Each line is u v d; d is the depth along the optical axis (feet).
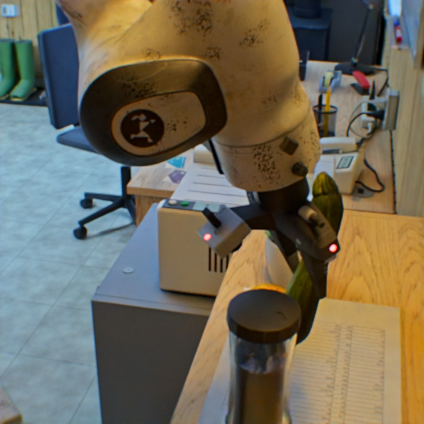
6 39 16.368
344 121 7.848
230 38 1.619
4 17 16.348
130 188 6.216
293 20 13.056
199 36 1.620
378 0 14.457
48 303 8.764
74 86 10.006
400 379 2.570
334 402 2.457
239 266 3.284
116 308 4.698
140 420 5.116
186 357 4.760
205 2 1.579
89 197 11.036
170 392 4.932
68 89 9.913
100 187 11.898
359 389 2.519
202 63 1.645
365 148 7.110
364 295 3.076
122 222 10.759
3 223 10.676
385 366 2.637
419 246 3.478
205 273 4.641
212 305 4.671
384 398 2.477
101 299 4.716
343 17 14.660
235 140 1.803
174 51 1.639
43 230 10.492
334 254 1.953
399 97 6.860
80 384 7.412
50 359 7.777
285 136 1.789
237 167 1.863
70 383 7.423
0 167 12.623
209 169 5.329
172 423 2.356
